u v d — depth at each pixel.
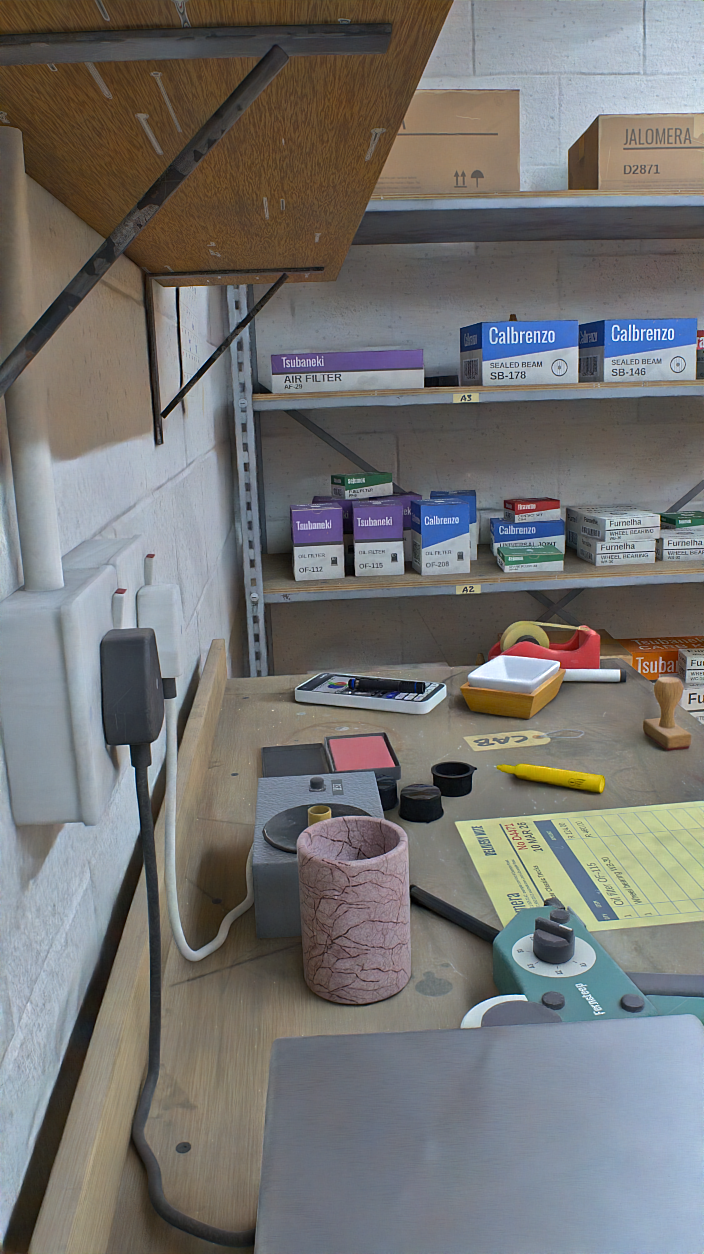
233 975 0.698
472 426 2.399
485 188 1.901
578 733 1.157
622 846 0.869
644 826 0.906
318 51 0.366
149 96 0.426
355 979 0.648
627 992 0.597
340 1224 0.350
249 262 0.991
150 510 1.016
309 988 0.680
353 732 1.190
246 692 1.365
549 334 1.975
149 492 1.026
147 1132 0.547
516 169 1.900
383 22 0.349
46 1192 0.429
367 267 2.299
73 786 0.486
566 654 1.384
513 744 1.127
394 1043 0.451
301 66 0.395
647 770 1.038
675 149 1.924
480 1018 0.581
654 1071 0.424
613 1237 0.339
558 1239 0.340
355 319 2.324
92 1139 0.461
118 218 0.716
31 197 0.585
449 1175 0.371
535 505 2.237
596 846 0.871
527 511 2.236
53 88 0.407
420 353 1.942
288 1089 0.423
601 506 2.352
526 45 2.208
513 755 1.096
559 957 0.627
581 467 2.438
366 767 1.040
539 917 0.644
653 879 0.808
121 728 0.513
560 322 1.972
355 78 0.413
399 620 2.497
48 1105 0.522
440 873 0.836
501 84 2.224
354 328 2.329
